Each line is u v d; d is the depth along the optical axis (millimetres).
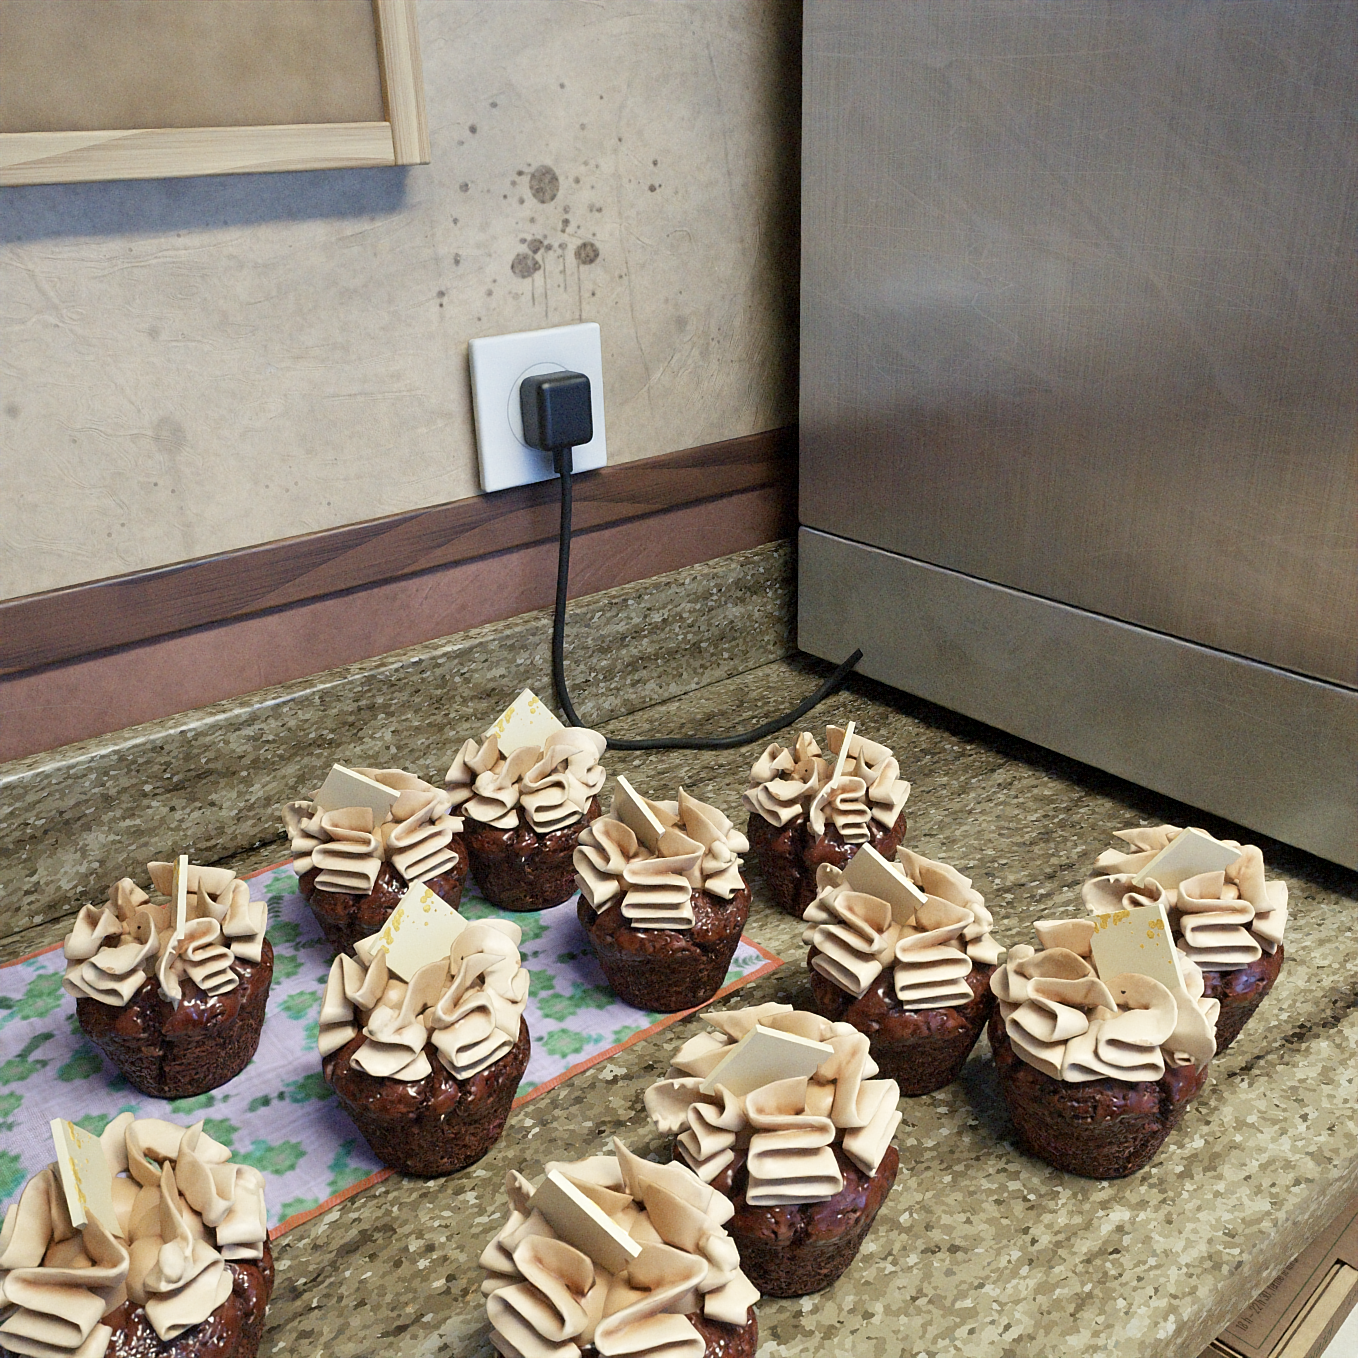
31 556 609
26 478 598
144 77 566
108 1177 387
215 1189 374
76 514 616
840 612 834
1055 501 683
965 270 687
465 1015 454
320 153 615
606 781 755
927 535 758
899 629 797
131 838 652
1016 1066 463
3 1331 351
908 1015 481
